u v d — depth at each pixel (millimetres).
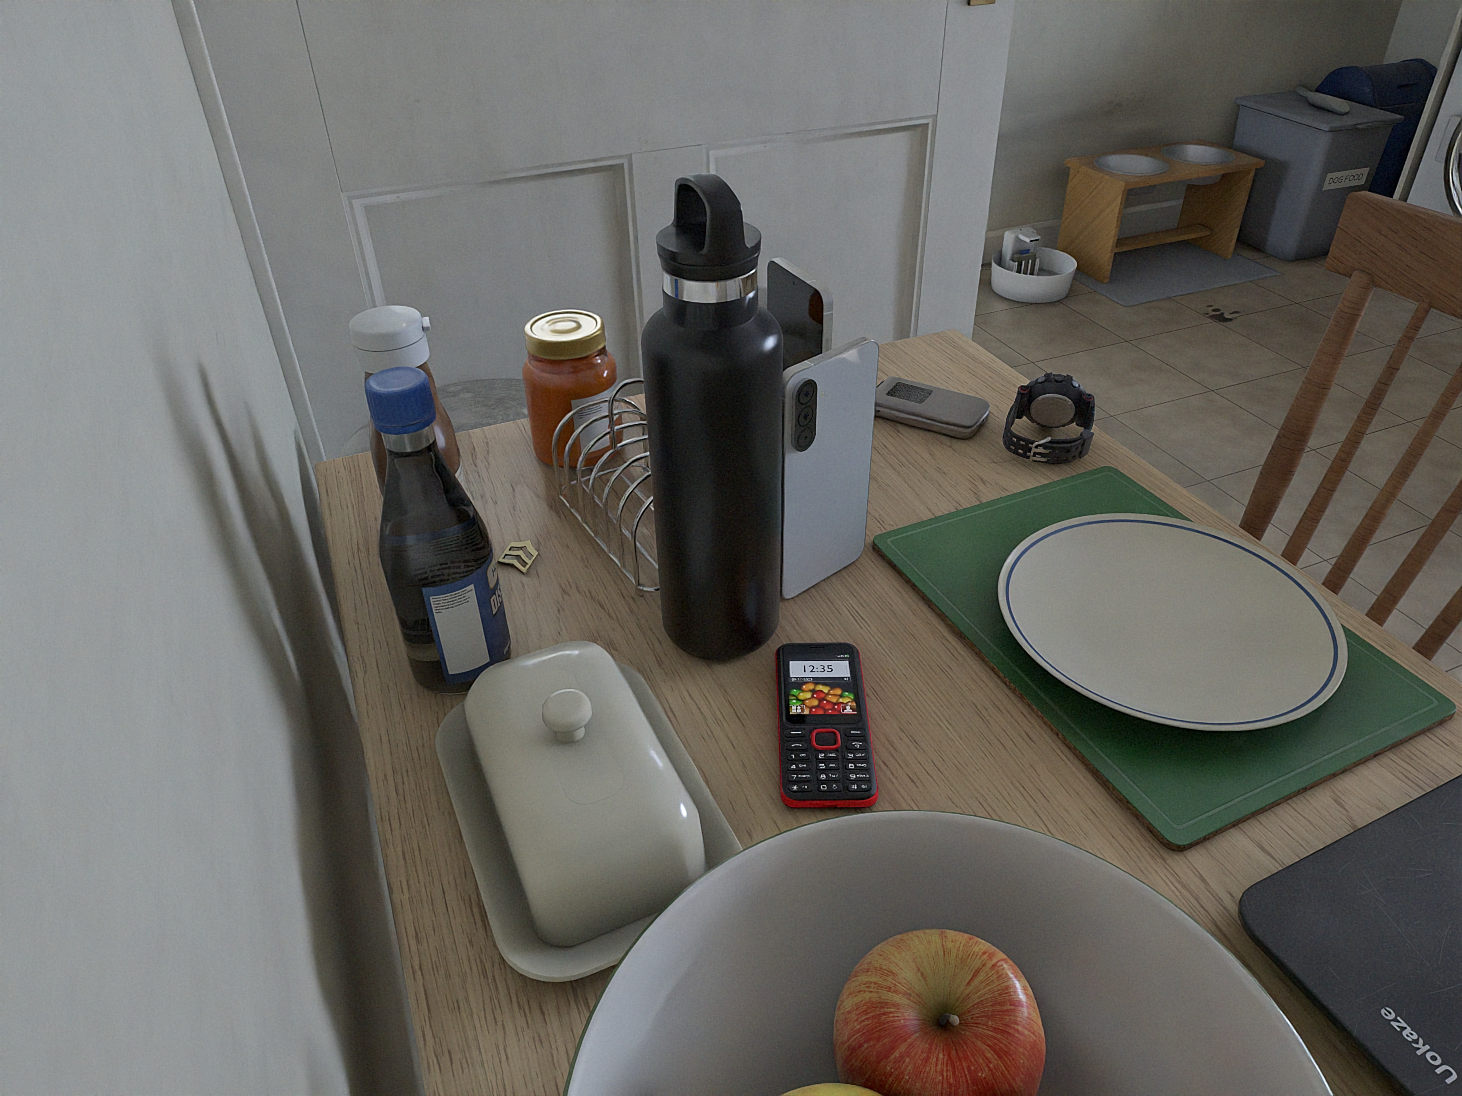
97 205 388
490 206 1293
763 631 606
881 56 1378
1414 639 1729
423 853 505
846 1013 356
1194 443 2259
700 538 553
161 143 631
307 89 1130
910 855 419
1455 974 425
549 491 767
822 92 1373
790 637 631
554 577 683
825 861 415
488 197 1286
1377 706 567
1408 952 433
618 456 807
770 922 410
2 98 291
